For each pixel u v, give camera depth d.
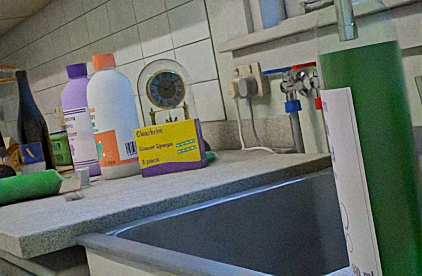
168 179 1.356
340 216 1.194
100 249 0.944
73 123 1.683
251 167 1.298
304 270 1.173
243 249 1.121
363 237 0.409
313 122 1.453
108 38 2.274
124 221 1.077
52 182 1.418
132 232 1.032
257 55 1.552
